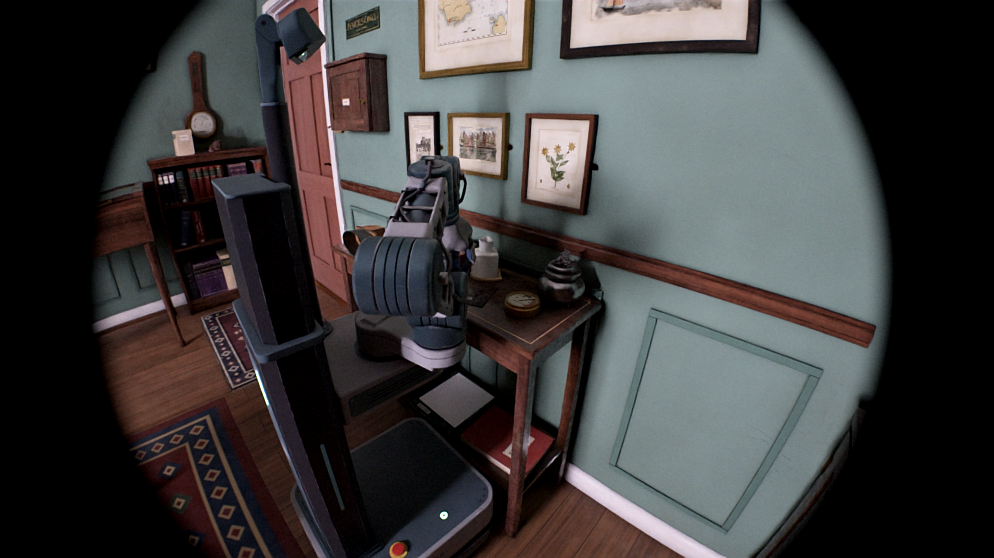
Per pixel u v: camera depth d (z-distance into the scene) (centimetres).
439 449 116.3
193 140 223.9
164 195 202.1
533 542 110.5
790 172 63.1
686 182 77.8
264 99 62.7
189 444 134.8
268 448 139.3
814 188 60.8
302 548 103.5
